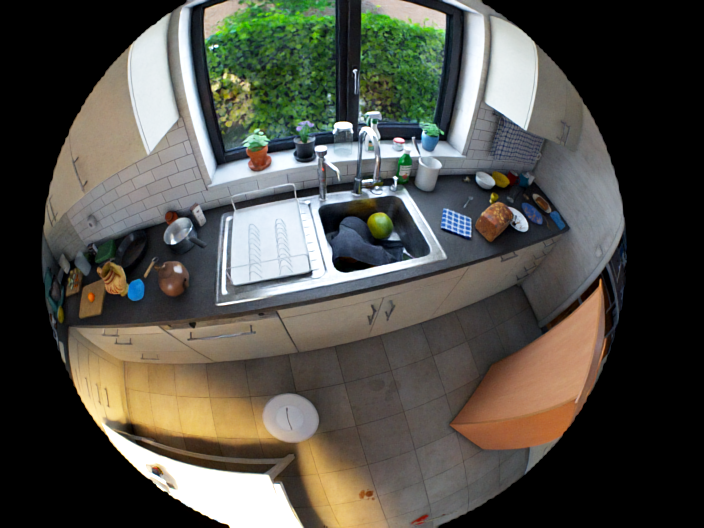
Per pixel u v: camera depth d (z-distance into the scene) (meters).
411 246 1.162
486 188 1.239
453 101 1.096
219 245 1.001
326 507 0.821
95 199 0.776
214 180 1.065
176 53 0.471
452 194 1.223
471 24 0.561
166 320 0.775
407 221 1.163
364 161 1.152
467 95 0.970
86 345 0.837
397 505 0.792
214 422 1.214
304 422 1.028
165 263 0.784
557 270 1.345
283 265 0.875
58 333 0.504
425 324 1.709
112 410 0.780
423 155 1.190
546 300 1.495
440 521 0.466
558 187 1.185
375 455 1.120
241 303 0.840
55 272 0.766
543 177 1.335
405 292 1.081
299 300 0.853
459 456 1.011
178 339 1.006
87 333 0.802
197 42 0.557
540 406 0.481
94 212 0.828
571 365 0.450
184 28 0.403
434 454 1.068
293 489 0.929
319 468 1.062
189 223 1.038
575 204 1.026
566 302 1.213
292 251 0.980
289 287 0.881
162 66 0.451
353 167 1.184
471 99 0.955
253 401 1.357
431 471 0.972
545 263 1.499
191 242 0.985
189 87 0.673
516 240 1.025
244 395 1.378
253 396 1.380
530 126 0.694
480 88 0.858
